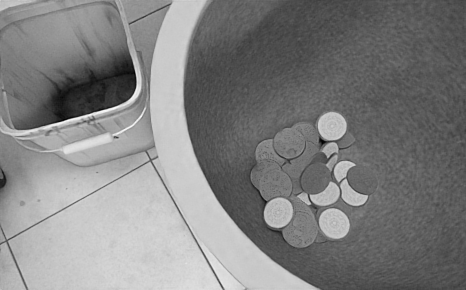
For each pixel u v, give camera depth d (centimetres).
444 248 57.2
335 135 78.9
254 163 79.4
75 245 77.6
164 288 75.3
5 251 77.2
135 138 74.1
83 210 79.7
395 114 73.7
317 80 76.0
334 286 57.1
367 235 72.2
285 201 71.5
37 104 73.2
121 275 76.0
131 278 75.8
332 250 71.1
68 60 78.3
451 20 56.9
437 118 67.0
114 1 64.7
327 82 76.1
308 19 63.8
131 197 80.5
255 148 79.2
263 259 33.5
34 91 73.6
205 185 35.4
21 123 64.2
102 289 75.2
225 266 33.3
